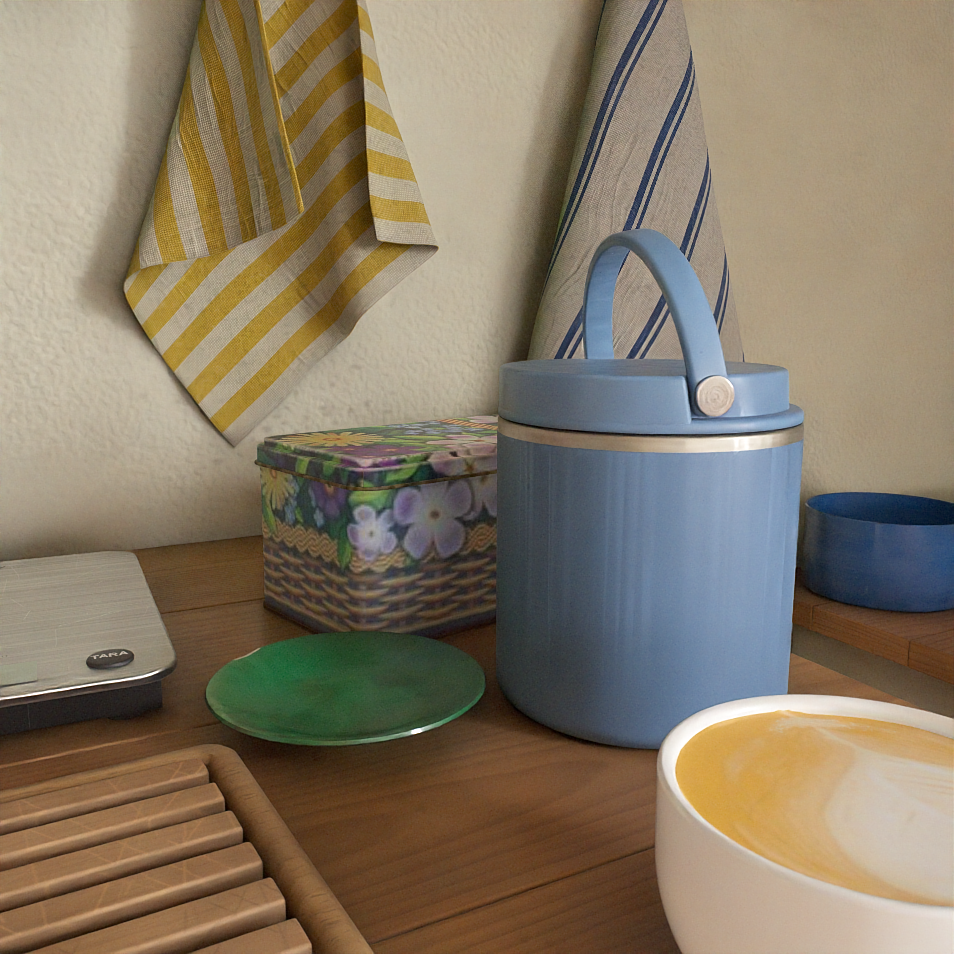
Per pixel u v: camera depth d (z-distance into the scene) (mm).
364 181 654
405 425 575
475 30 729
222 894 237
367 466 446
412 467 456
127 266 636
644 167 726
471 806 322
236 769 303
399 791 332
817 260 942
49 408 626
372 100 615
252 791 289
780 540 360
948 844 197
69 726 383
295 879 245
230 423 682
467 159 743
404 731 342
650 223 731
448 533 479
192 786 298
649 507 340
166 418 663
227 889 247
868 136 949
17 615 446
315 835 304
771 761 234
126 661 385
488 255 765
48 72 596
